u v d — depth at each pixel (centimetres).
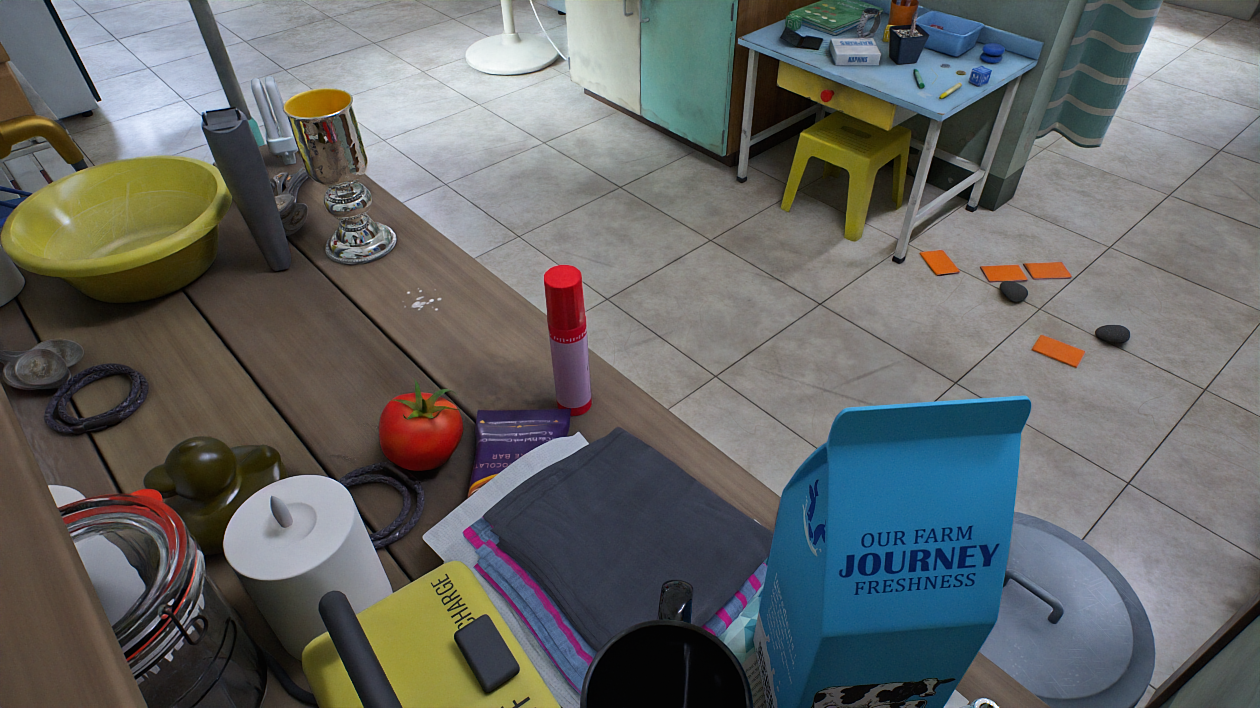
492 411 64.3
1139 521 157.1
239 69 319.2
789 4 234.6
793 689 40.6
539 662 49.0
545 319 75.1
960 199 242.9
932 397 182.3
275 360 71.5
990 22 212.3
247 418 66.3
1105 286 211.0
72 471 62.5
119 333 74.4
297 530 46.2
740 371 189.3
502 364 70.7
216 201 76.9
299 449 63.8
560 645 49.4
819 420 177.5
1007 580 102.3
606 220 237.1
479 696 28.5
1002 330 198.8
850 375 187.8
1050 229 230.6
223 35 345.1
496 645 29.1
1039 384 184.9
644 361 192.2
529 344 72.6
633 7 249.2
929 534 33.0
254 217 75.8
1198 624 141.2
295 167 96.5
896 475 32.1
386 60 324.2
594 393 67.9
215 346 72.9
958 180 241.6
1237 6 340.7
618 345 196.6
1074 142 228.8
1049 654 96.9
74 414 67.0
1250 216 233.9
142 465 62.8
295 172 95.6
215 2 374.5
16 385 67.8
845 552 33.0
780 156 263.5
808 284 213.4
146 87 307.8
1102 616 100.5
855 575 33.5
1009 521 33.1
